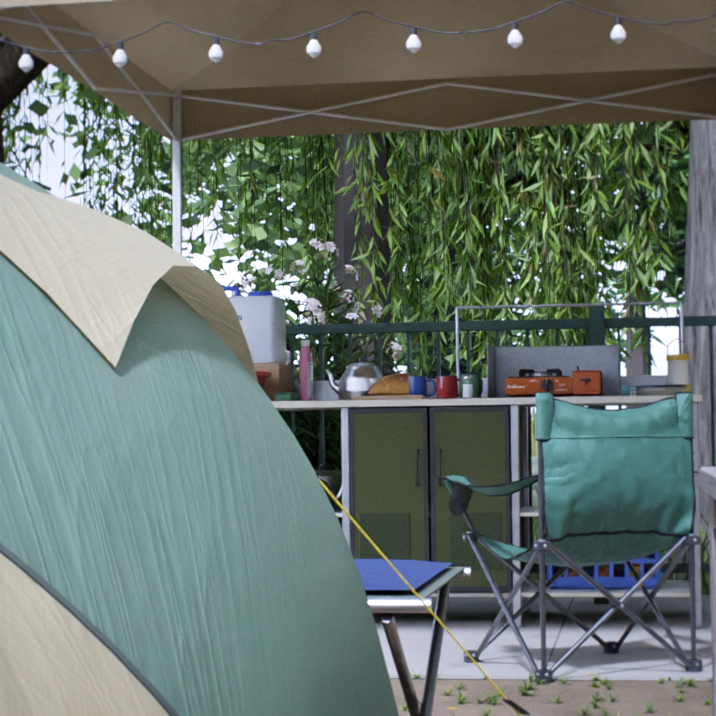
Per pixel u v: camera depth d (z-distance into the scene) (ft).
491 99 21.779
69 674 3.714
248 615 4.342
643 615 20.721
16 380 4.061
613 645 17.128
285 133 22.201
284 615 4.554
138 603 3.964
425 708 9.785
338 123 22.090
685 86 21.405
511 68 21.460
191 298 6.087
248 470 4.787
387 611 8.834
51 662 3.694
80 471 4.040
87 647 3.781
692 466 15.794
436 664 10.140
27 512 3.843
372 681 5.366
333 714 4.718
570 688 14.804
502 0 20.102
